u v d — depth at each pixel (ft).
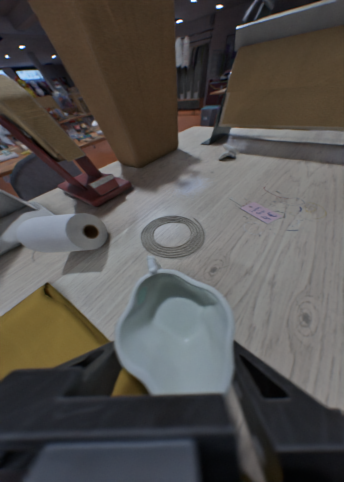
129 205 0.717
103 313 0.386
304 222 0.526
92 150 10.027
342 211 0.542
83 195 0.713
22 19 11.691
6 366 0.319
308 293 0.367
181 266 0.457
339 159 0.806
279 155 0.919
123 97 0.632
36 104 0.410
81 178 0.855
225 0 15.535
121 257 0.506
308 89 0.663
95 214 0.696
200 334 0.292
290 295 0.368
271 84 0.708
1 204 0.673
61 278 0.474
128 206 0.712
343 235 0.471
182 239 0.532
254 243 0.487
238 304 0.367
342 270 0.397
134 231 0.588
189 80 14.134
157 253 0.501
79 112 8.104
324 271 0.400
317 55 0.575
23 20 11.721
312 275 0.396
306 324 0.325
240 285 0.398
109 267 0.483
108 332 0.355
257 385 0.183
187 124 12.302
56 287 0.453
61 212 0.739
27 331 0.355
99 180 0.620
